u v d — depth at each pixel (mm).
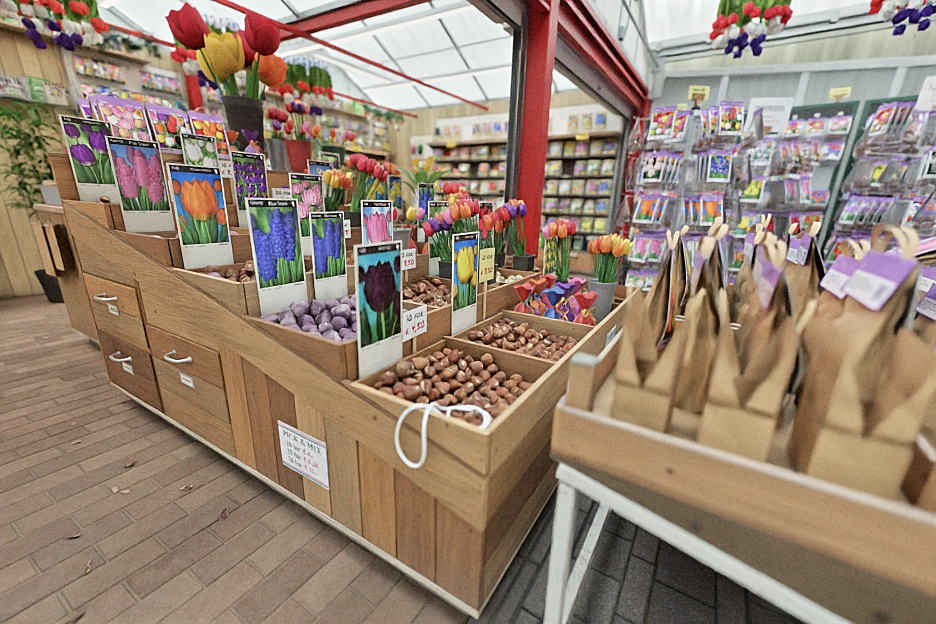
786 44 4300
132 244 1457
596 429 660
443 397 1105
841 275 906
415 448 896
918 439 626
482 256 1455
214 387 1367
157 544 1217
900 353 604
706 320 794
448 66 5672
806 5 4045
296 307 1223
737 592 1116
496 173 6185
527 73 2534
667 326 1038
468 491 838
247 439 1337
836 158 4150
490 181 6258
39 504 1366
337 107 6176
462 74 5378
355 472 1049
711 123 2603
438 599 1068
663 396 644
